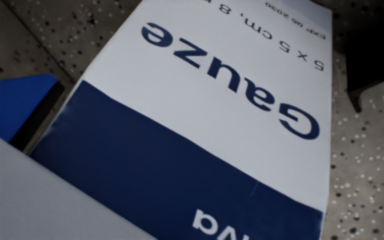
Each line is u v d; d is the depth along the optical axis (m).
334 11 0.183
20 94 0.079
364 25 0.183
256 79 0.125
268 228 0.091
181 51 0.117
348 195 0.223
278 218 0.094
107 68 0.101
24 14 0.211
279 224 0.093
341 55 0.191
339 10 0.182
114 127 0.091
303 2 0.176
